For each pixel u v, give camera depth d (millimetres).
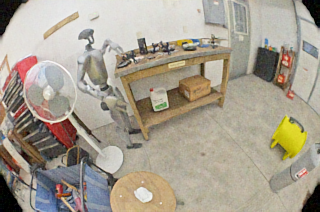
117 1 777
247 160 816
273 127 976
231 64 1903
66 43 803
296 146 414
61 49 806
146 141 1294
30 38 418
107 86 863
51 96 451
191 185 796
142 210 318
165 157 1088
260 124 1100
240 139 1041
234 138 1078
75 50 911
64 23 635
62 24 627
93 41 644
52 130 832
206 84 1346
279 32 1123
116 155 1130
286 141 555
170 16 1092
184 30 1253
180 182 842
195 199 678
